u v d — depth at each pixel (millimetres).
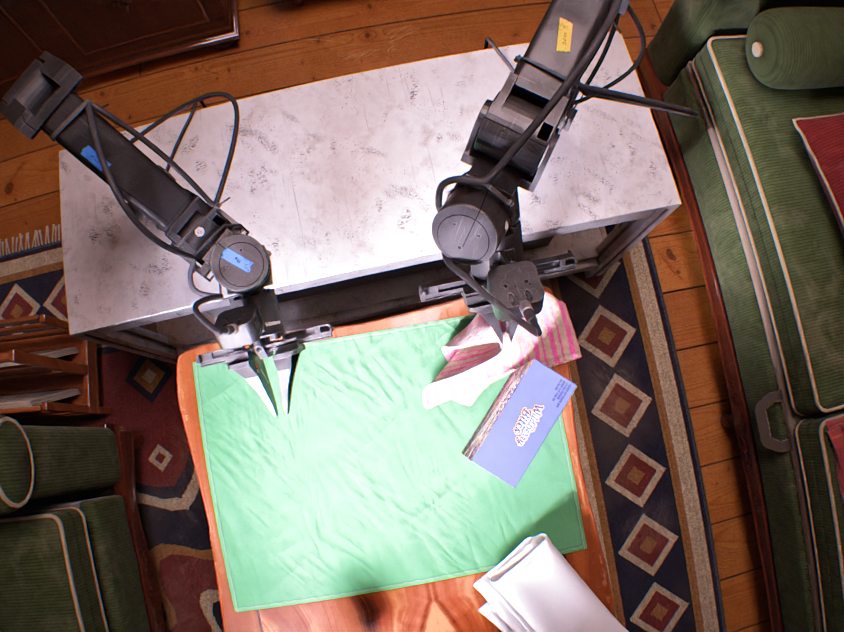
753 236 1126
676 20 1232
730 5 1070
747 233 1163
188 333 1302
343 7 1611
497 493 890
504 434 707
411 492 890
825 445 998
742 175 1122
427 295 658
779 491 1161
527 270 577
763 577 1365
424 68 1006
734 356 1290
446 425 906
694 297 1480
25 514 998
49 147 1545
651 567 1365
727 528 1387
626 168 978
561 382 717
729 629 1345
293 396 912
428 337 927
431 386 864
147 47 1475
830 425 998
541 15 1609
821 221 1050
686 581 1359
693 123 1267
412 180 973
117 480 1226
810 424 1043
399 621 859
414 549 876
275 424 905
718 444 1421
